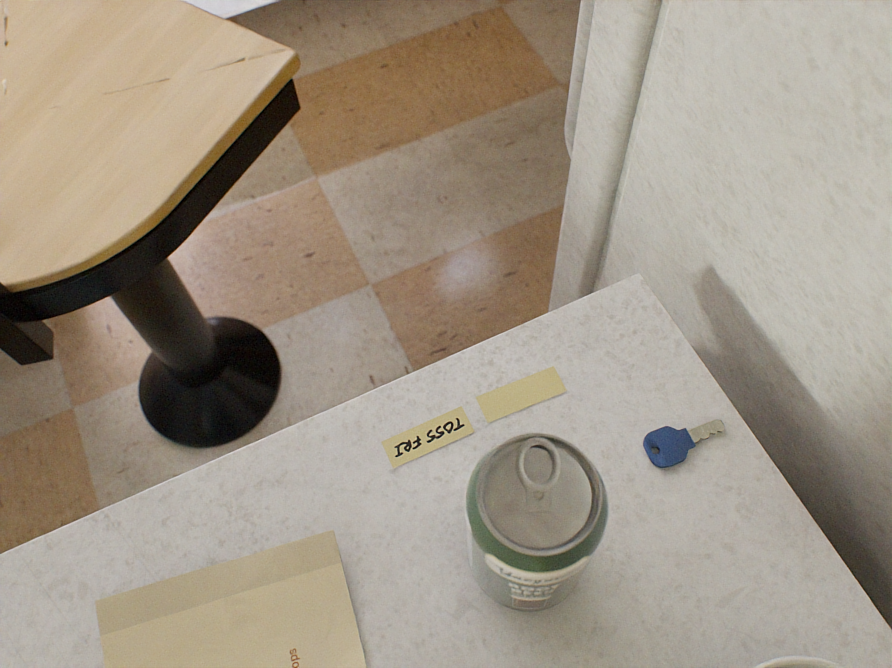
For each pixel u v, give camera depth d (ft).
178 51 3.008
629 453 1.598
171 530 1.554
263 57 2.961
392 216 5.591
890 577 1.663
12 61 3.031
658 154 1.846
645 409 1.642
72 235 2.629
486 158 5.812
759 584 1.470
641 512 1.541
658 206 1.945
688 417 1.630
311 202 5.673
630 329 1.731
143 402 4.879
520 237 5.471
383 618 1.463
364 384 4.980
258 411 4.834
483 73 6.219
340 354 5.086
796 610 1.446
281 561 1.476
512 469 1.185
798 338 1.625
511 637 1.440
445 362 1.708
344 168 5.811
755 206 1.581
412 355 5.066
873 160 1.248
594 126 2.091
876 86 1.185
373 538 1.533
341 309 5.244
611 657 1.419
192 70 2.957
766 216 1.561
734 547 1.503
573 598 1.469
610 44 1.848
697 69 1.577
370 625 1.458
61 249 2.604
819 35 1.248
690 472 1.575
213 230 5.583
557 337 1.728
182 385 4.685
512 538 1.137
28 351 2.660
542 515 1.150
